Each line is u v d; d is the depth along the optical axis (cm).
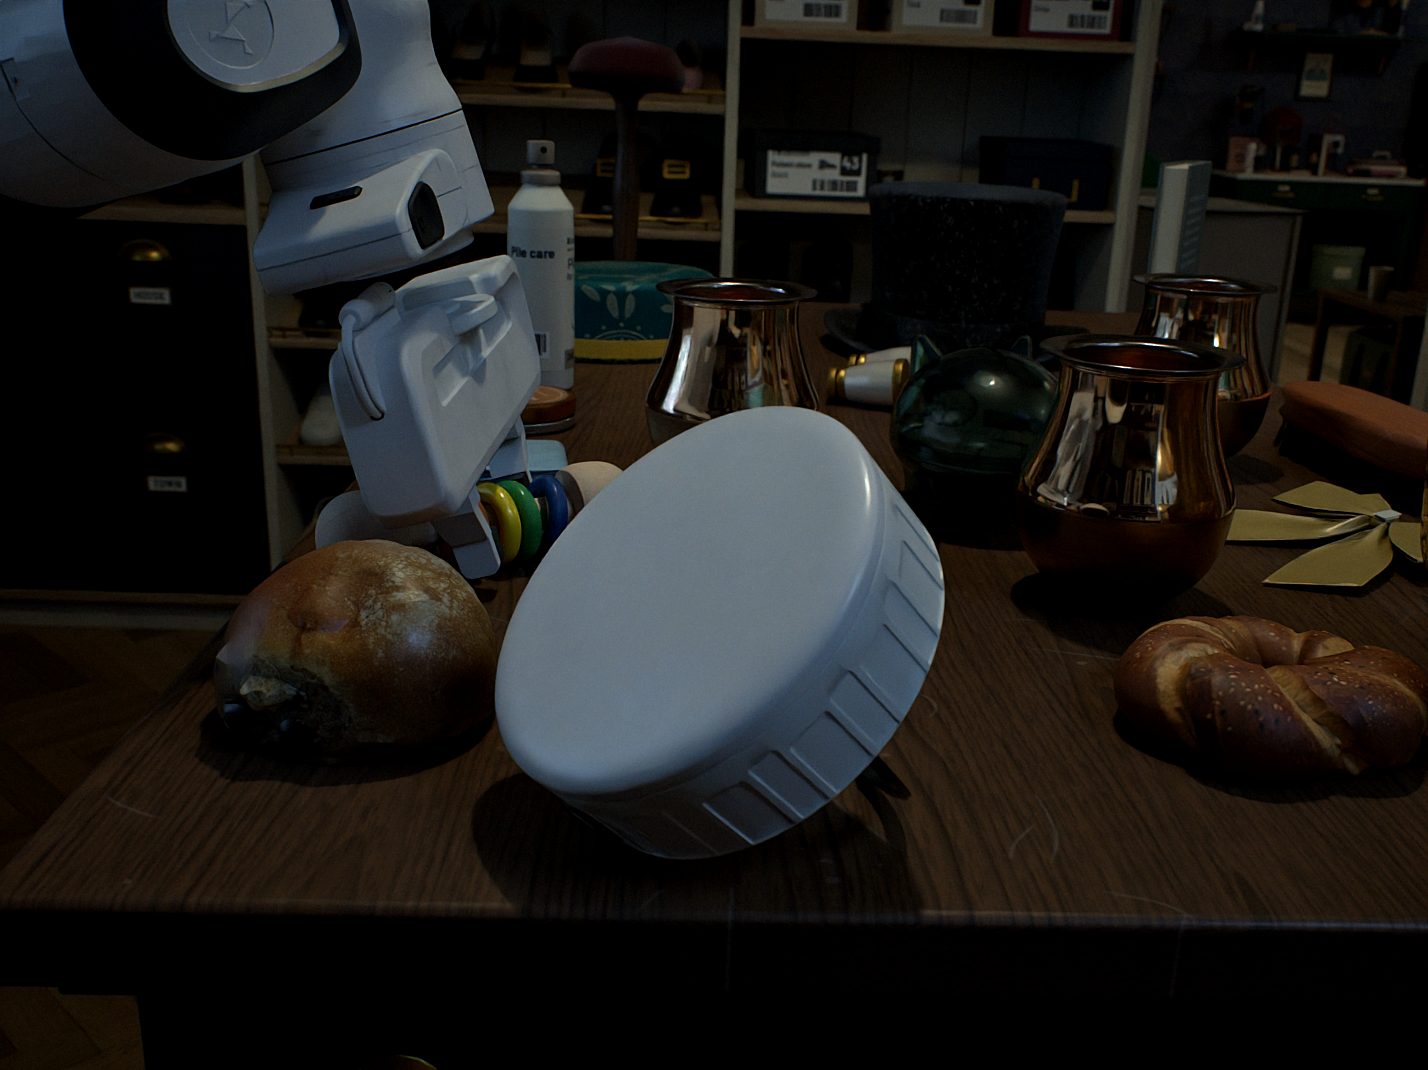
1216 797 46.6
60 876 39.4
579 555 44.3
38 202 54.4
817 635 35.9
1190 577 61.2
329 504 61.3
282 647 45.7
